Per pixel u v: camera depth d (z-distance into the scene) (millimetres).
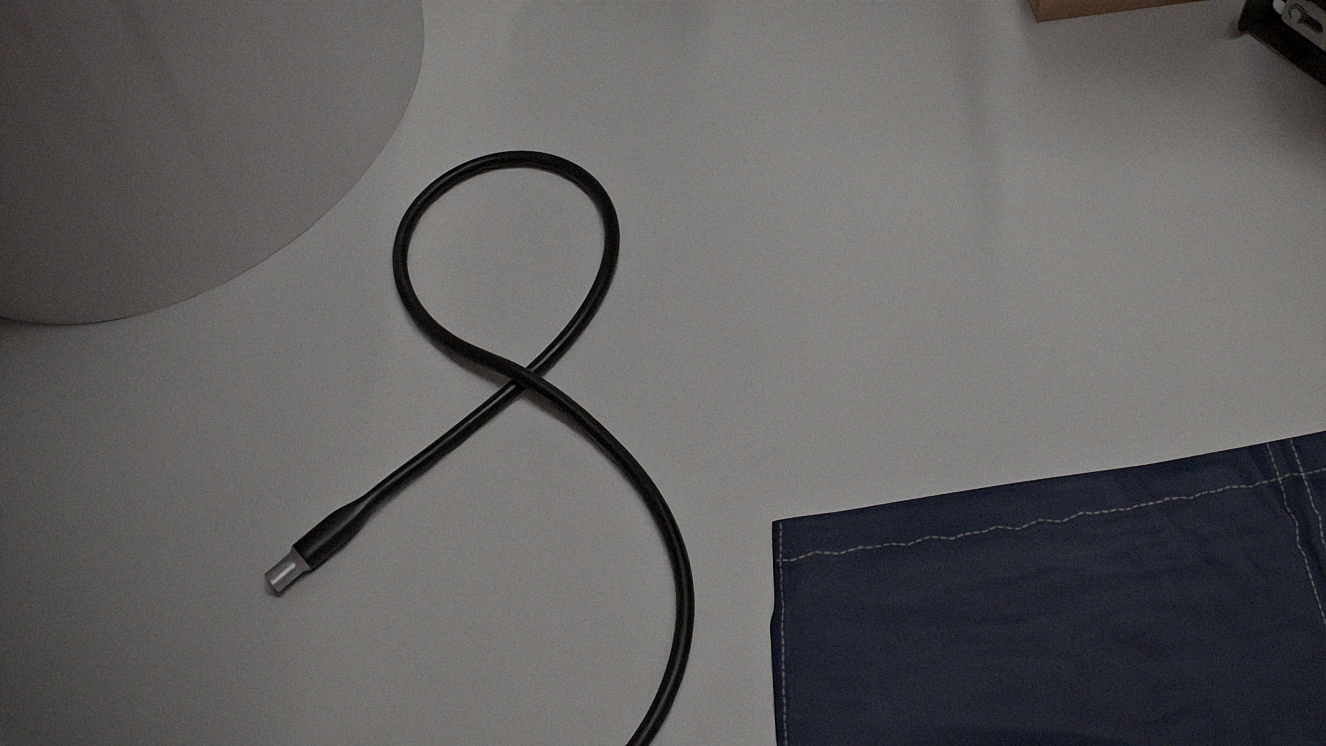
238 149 488
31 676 427
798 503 462
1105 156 549
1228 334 495
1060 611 431
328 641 435
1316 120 557
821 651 427
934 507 456
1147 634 425
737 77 583
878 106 570
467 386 495
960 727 410
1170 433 471
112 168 456
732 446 476
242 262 526
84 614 441
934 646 426
